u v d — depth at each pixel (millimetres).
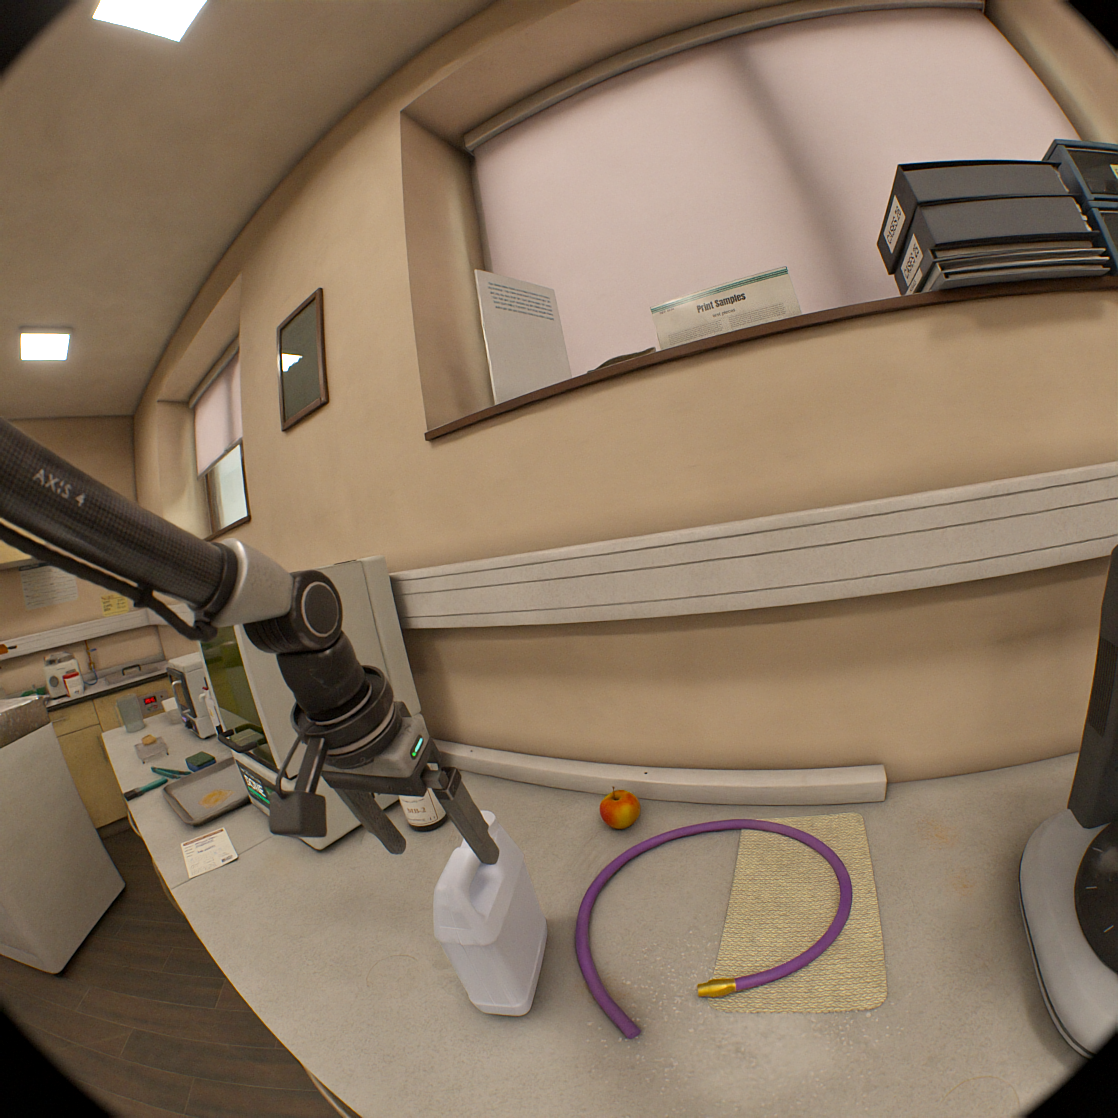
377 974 347
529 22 611
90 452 2057
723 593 573
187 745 1049
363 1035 255
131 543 127
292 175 1068
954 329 424
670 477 646
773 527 531
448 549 865
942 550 431
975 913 247
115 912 896
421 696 969
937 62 408
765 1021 238
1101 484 307
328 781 267
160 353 1828
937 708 490
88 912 760
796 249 692
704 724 665
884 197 583
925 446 472
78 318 1180
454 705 920
